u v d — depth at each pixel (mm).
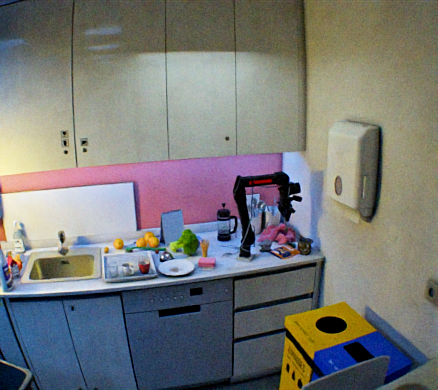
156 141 2047
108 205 2373
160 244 2408
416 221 1407
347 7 1663
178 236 2415
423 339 1322
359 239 1826
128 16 1839
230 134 2147
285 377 1718
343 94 1844
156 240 2341
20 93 1781
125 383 2056
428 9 1120
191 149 2109
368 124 1677
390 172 1558
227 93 2085
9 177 2167
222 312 2093
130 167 2369
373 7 1467
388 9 1369
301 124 2255
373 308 1712
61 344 1887
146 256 2205
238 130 2153
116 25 1835
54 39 1761
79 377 1967
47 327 1842
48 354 1880
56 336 1868
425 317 1328
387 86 1500
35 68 1772
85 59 1838
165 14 1894
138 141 2021
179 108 2036
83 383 1984
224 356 2181
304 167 2338
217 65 2031
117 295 1912
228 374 2229
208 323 2088
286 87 2166
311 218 2304
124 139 1998
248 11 1997
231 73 2063
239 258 2164
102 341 1947
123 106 1954
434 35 1137
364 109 1691
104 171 2331
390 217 1579
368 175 1632
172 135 2062
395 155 1513
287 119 2216
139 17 1856
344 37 1747
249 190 2620
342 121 1819
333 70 1899
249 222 2107
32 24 1700
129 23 1850
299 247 2209
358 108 1737
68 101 1868
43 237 2303
